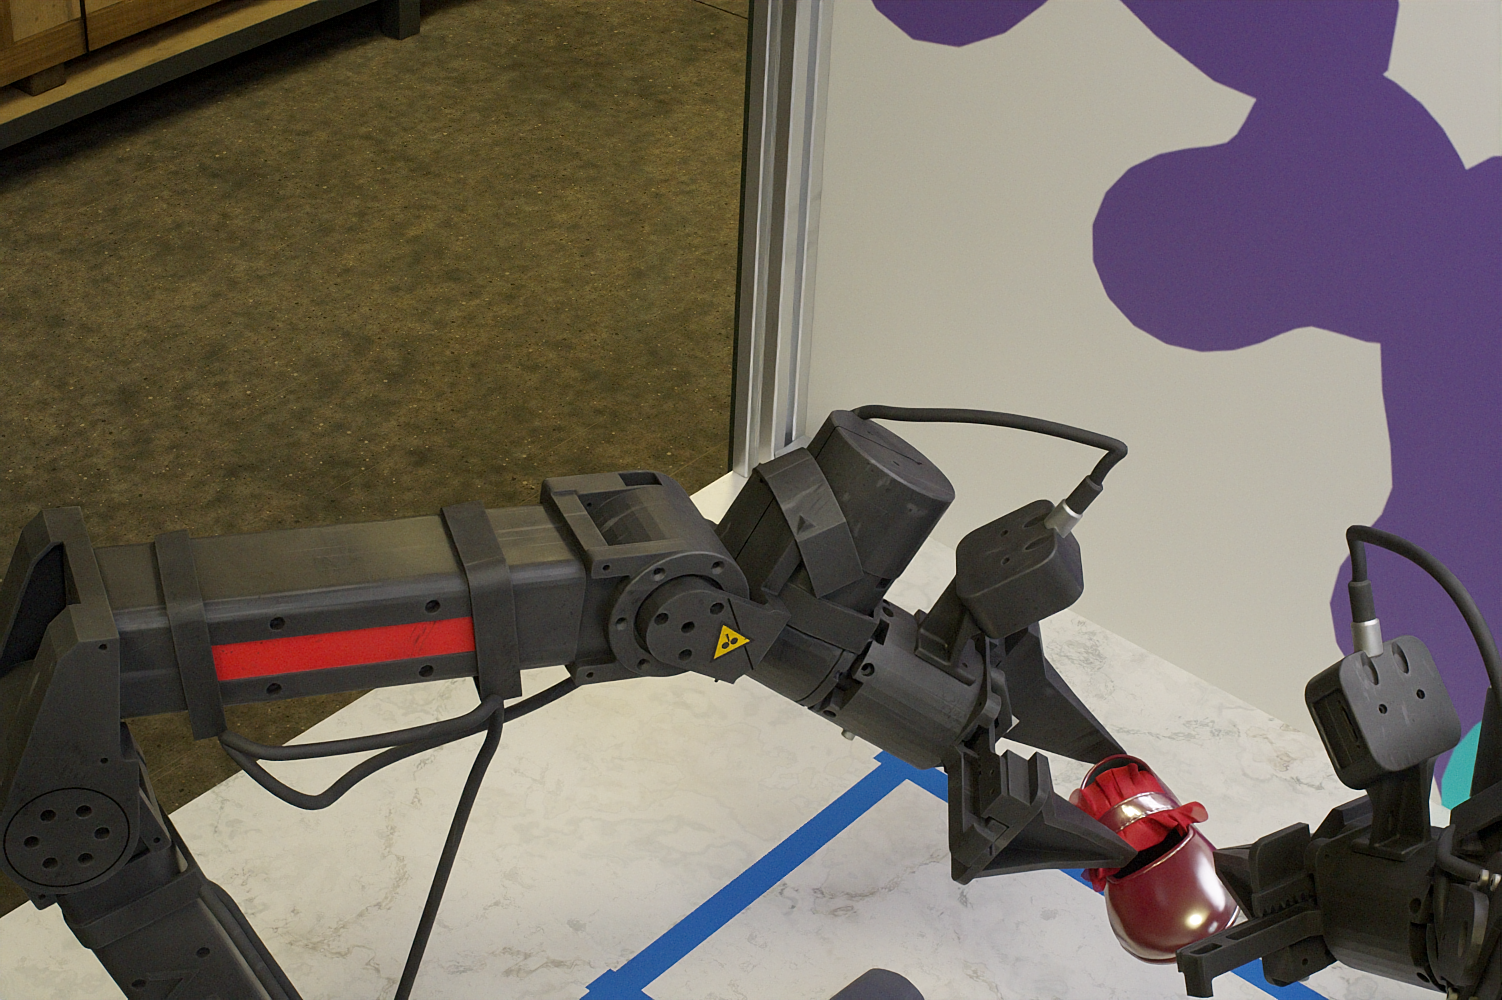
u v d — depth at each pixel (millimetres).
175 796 2680
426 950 1288
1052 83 1405
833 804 1410
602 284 3771
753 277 1610
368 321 3640
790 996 1273
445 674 839
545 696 913
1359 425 1353
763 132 1543
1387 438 1342
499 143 4208
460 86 4419
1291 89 1286
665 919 1320
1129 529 1519
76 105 3985
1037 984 1287
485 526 845
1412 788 797
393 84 4418
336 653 813
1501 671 696
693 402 3476
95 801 781
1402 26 1217
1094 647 1555
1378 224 1284
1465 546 1334
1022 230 1473
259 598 790
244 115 4279
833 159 1562
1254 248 1352
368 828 1371
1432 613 1372
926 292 1556
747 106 2622
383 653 823
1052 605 892
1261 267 1355
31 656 835
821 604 896
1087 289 1457
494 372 3524
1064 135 1416
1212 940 814
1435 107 1224
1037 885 1356
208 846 1349
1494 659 697
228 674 798
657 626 854
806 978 1285
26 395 3414
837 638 904
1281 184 1319
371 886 1330
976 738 947
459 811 877
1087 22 1366
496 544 835
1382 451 1349
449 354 3564
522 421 3410
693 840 1378
